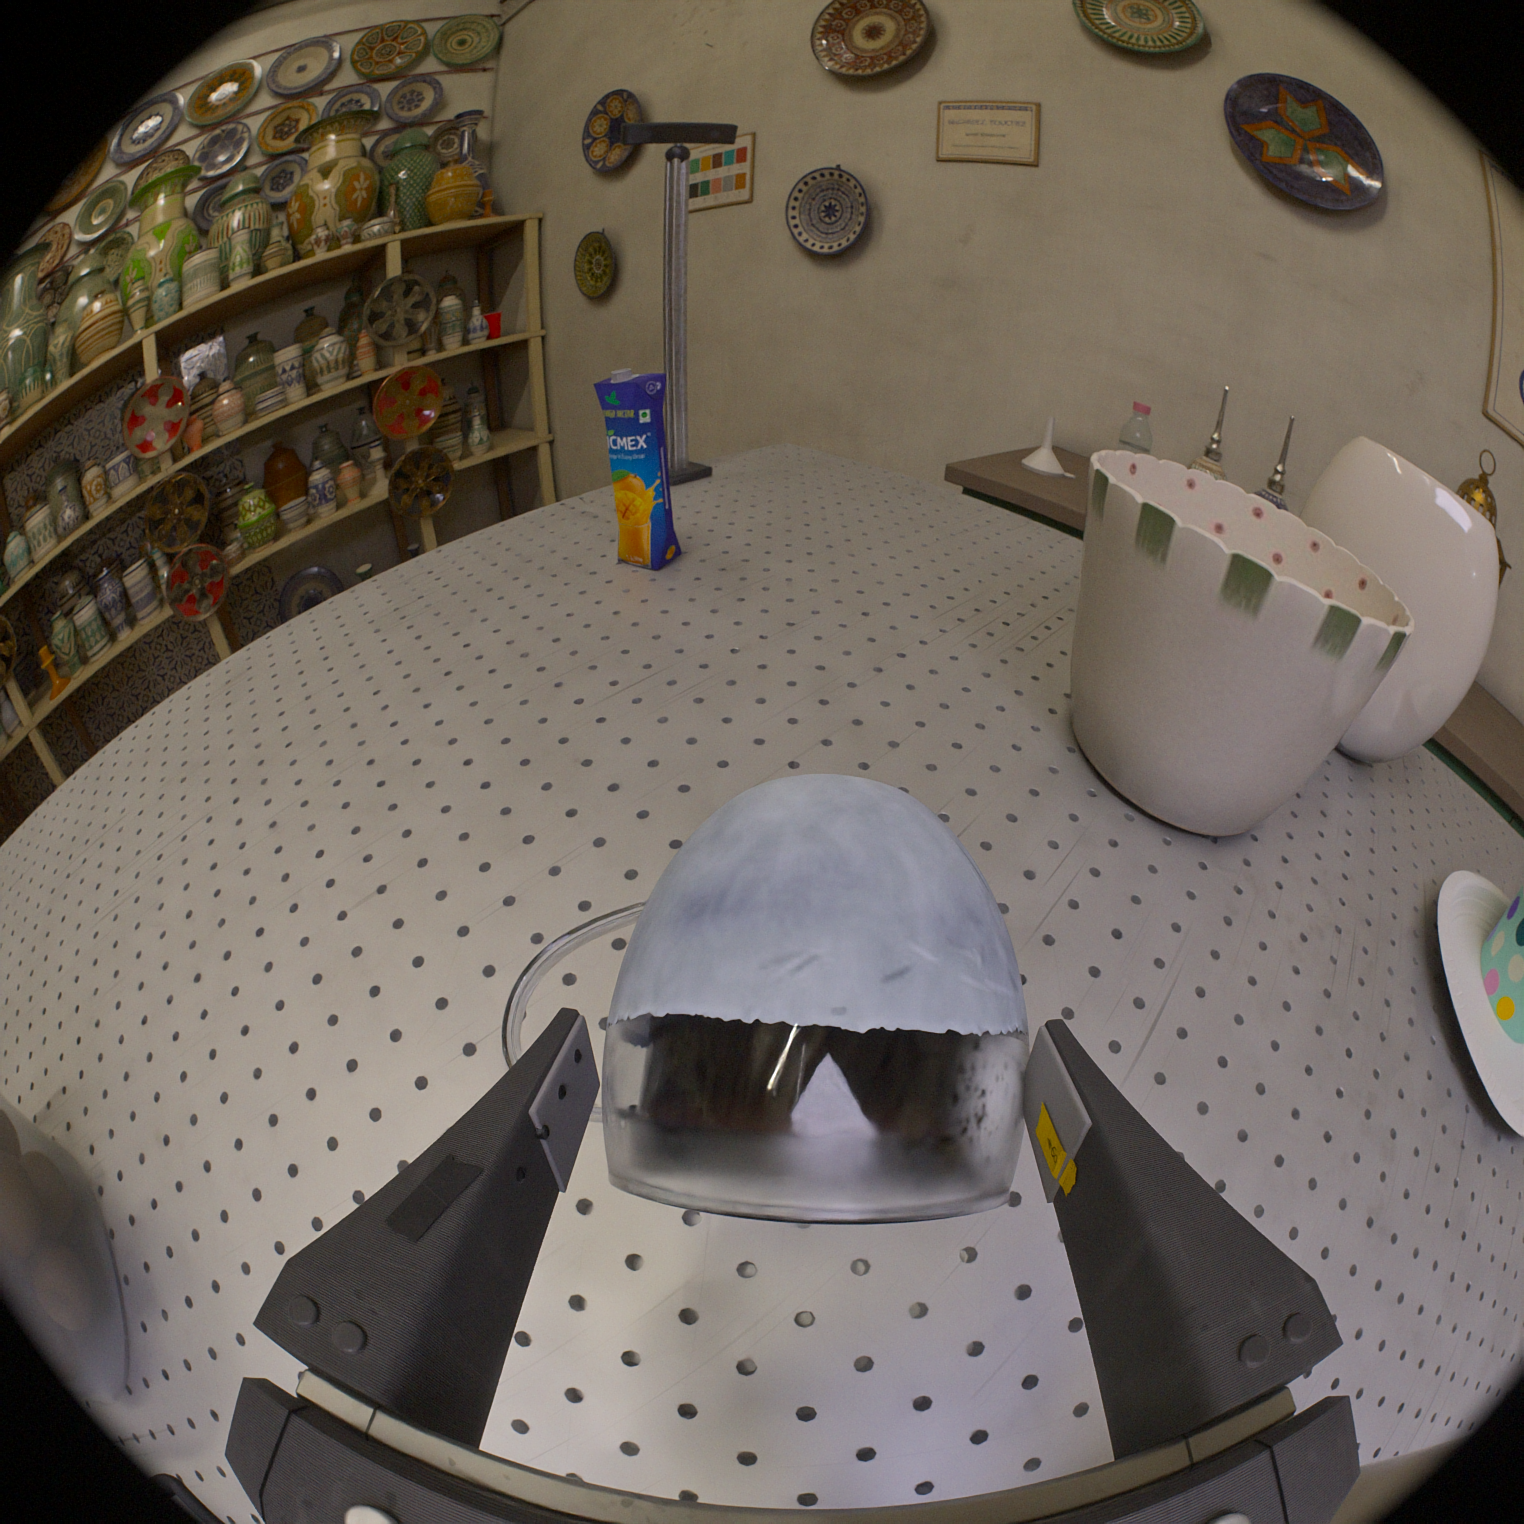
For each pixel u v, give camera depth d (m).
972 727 0.355
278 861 0.258
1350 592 0.249
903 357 1.134
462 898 0.255
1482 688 0.553
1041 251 0.792
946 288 0.968
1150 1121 0.188
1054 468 0.821
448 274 1.677
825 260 1.088
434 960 0.231
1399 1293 0.090
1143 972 0.237
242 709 0.357
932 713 0.362
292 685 0.378
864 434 1.319
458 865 0.269
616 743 0.334
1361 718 0.320
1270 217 0.444
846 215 0.961
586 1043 0.102
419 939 0.237
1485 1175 0.107
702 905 0.108
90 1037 0.148
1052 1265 0.152
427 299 1.416
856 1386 0.125
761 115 0.876
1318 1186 0.149
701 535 0.549
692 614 0.437
